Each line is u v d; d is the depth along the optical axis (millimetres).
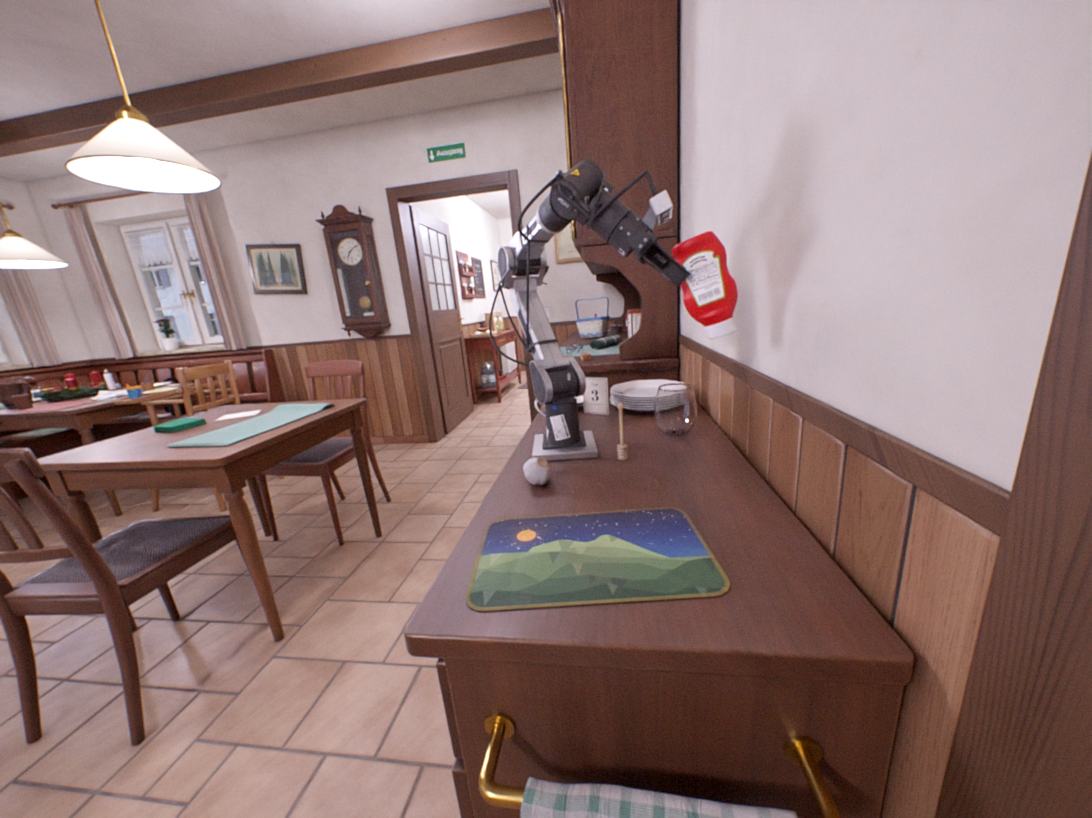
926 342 314
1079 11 205
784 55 531
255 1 1801
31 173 3357
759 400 661
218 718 1200
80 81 2242
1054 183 220
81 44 1967
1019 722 241
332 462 2037
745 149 691
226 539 1425
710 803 328
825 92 439
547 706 401
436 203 4221
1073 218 212
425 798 956
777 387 583
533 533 538
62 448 3339
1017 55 237
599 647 358
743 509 554
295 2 1825
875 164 364
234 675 1345
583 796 340
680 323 1396
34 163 3182
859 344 399
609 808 332
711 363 967
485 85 2634
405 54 2129
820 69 447
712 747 385
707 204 961
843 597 386
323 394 3653
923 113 307
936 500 305
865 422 391
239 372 3658
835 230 431
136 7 1777
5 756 1142
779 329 585
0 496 968
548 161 2887
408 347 3416
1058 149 217
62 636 1596
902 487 339
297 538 2181
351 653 1393
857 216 393
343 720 1161
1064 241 217
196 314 3838
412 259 3292
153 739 1154
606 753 406
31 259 2609
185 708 1242
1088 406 199
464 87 2636
